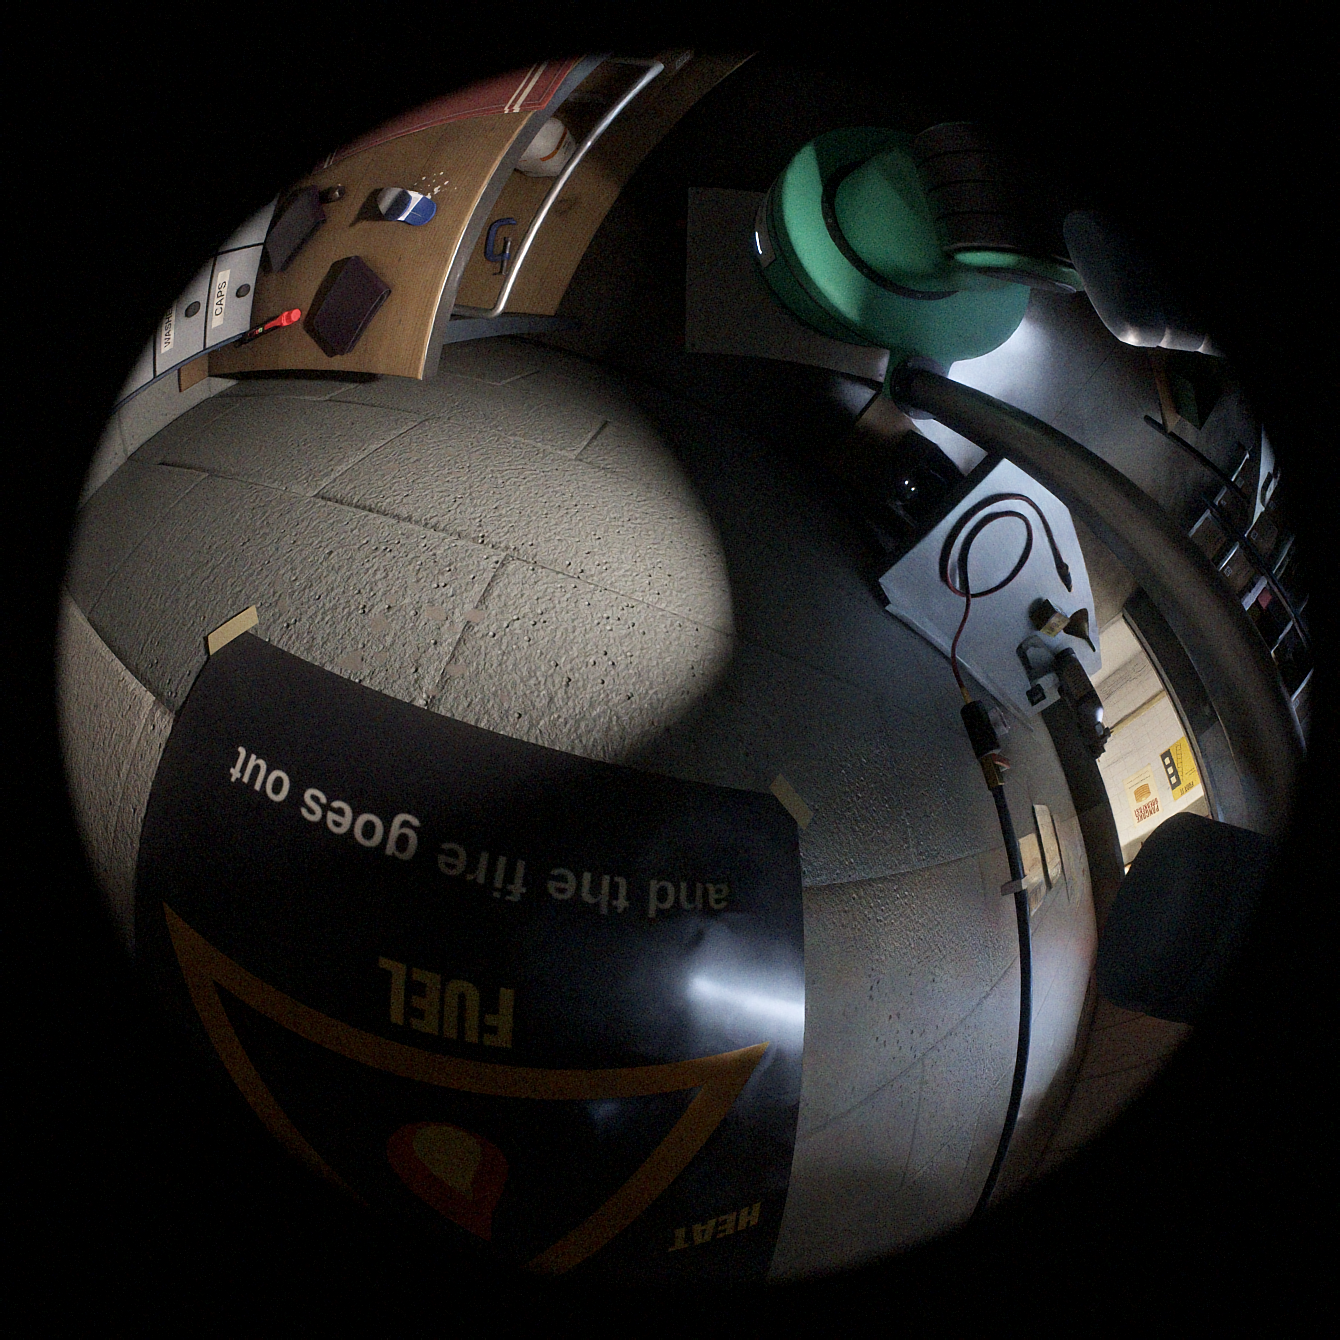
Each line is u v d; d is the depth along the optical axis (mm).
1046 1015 229
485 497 273
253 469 136
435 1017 80
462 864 132
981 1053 154
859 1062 136
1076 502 121
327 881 89
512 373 497
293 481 165
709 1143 75
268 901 61
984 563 565
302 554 153
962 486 465
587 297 665
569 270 488
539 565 265
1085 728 779
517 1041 91
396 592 187
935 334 214
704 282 483
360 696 143
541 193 256
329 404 228
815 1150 74
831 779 288
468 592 217
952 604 669
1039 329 413
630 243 515
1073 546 467
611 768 200
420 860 122
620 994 128
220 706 81
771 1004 151
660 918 162
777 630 372
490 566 239
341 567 169
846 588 565
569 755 192
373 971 78
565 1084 84
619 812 188
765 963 168
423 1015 78
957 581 614
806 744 297
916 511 1060
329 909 82
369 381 291
